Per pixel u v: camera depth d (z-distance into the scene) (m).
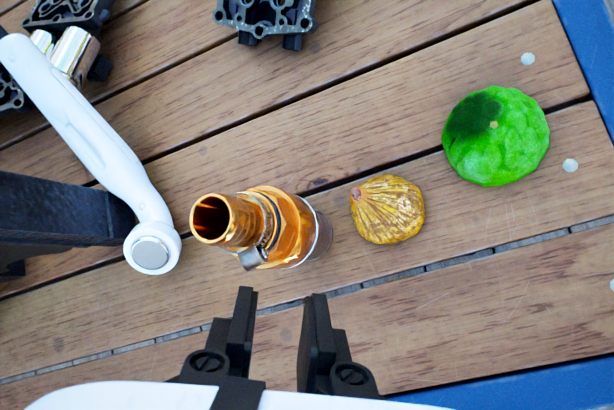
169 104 0.388
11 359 0.415
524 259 0.278
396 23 0.326
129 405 0.085
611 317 0.258
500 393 0.272
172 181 0.377
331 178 0.328
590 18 0.281
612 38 0.275
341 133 0.330
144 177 0.361
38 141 0.438
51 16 0.401
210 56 0.379
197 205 0.217
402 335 0.297
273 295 0.332
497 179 0.277
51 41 0.395
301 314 0.323
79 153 0.350
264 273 0.337
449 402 0.281
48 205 0.310
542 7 0.292
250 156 0.354
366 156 0.321
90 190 0.348
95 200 0.350
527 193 0.282
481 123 0.267
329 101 0.336
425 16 0.319
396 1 0.328
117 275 0.384
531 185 0.281
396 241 0.296
